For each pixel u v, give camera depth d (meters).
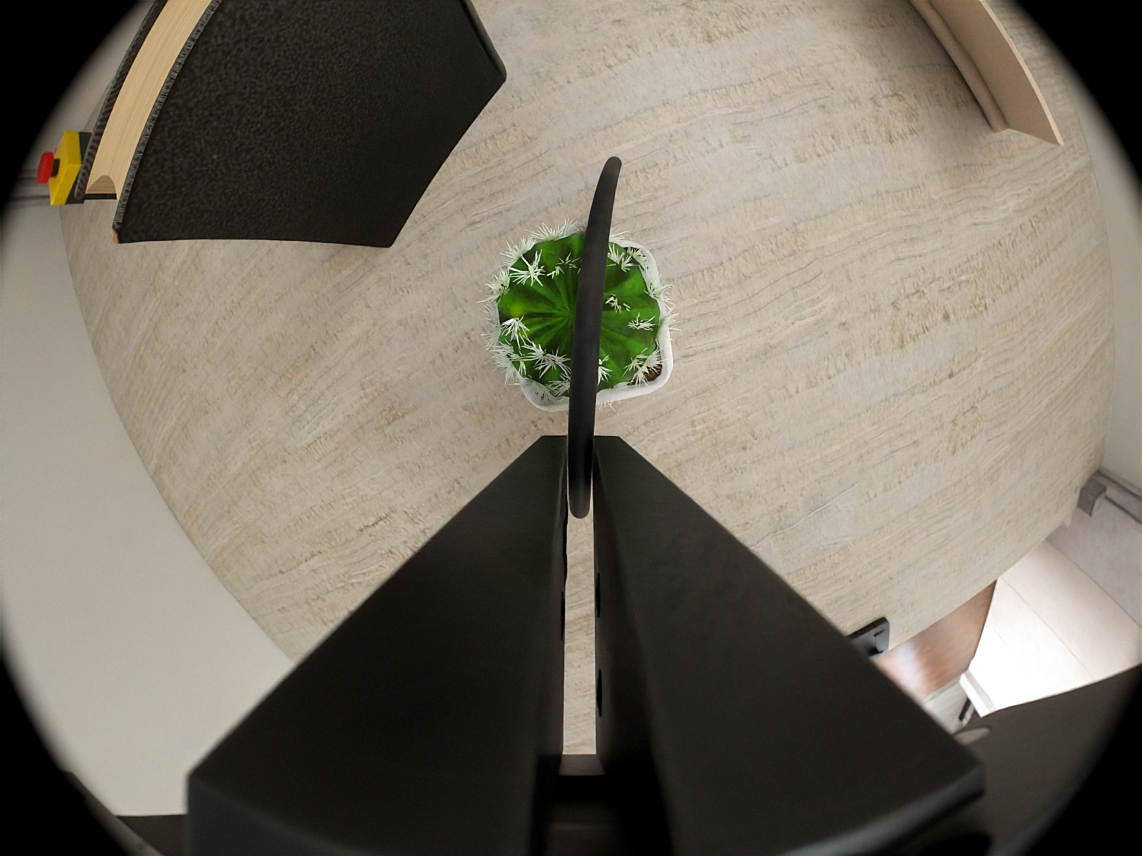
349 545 0.333
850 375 0.259
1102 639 0.538
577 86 0.198
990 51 0.093
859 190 0.210
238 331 0.262
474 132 0.211
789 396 0.268
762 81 0.188
